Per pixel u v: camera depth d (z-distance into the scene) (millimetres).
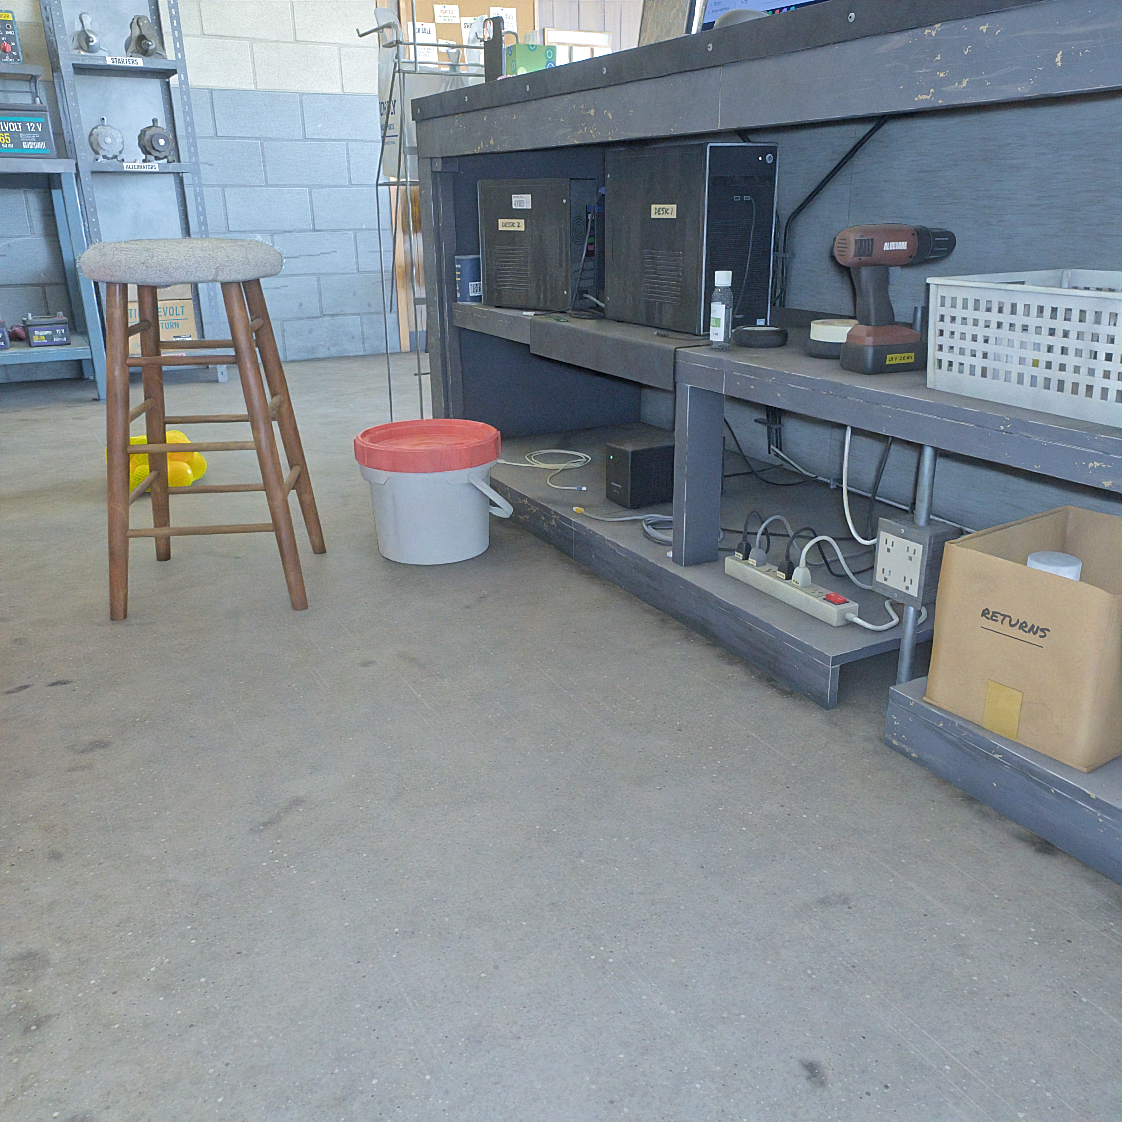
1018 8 1135
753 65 1514
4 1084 962
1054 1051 981
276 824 1343
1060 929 1139
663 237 2045
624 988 1059
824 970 1081
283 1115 922
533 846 1289
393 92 2739
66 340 4110
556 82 1999
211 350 4531
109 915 1180
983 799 1368
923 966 1086
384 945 1124
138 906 1194
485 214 2512
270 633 1931
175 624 1978
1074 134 1834
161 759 1503
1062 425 1213
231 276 1863
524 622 1965
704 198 1912
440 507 2229
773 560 1998
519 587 2141
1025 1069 961
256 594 2122
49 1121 923
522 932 1140
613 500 2370
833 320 1768
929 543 1457
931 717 1422
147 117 4557
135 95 4512
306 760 1494
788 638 1668
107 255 1826
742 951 1108
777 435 2648
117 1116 926
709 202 1917
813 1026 1010
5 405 4099
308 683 1730
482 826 1331
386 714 1622
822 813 1351
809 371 1606
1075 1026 1010
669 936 1131
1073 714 1261
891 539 1509
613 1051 983
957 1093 936
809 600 1730
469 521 2278
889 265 1544
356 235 5142
